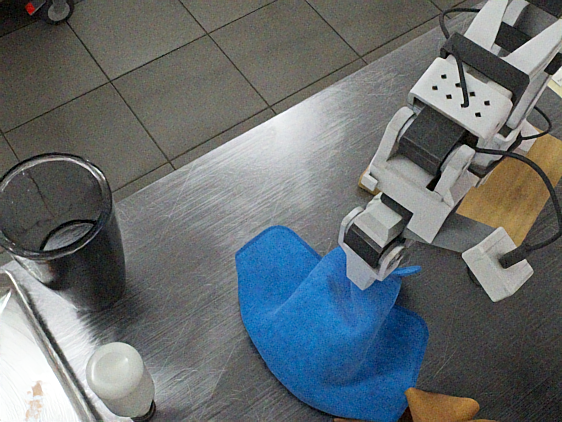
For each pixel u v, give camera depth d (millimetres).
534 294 604
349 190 650
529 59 403
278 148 671
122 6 1867
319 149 672
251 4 1885
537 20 477
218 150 668
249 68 1774
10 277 571
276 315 553
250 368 564
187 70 1765
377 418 529
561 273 614
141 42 1806
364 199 646
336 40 1830
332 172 660
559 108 705
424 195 411
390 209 447
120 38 1811
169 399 550
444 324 588
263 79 1758
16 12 1845
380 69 724
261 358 569
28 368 558
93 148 1640
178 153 1640
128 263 607
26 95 1711
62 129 1664
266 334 550
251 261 606
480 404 555
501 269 405
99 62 1769
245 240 621
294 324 539
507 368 571
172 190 645
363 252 456
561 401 558
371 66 726
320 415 547
